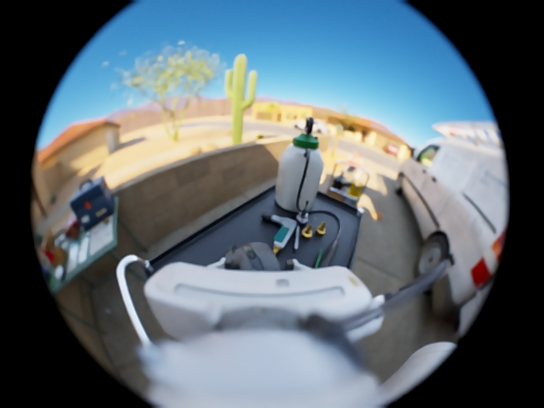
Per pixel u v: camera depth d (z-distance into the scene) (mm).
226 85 3555
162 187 1090
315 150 435
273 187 669
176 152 4046
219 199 1833
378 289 885
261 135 6231
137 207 909
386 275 1000
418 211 1388
